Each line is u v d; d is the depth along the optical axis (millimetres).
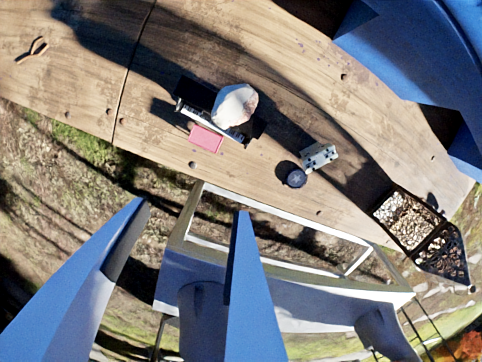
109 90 263
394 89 262
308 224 986
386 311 669
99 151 855
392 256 1430
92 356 3559
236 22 235
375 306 702
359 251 1339
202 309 431
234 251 53
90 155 848
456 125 323
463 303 3976
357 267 1445
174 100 286
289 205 394
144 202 64
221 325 408
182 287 500
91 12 189
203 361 320
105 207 1022
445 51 104
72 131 784
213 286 483
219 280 494
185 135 315
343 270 1300
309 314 643
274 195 381
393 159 359
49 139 776
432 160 364
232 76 276
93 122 285
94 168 898
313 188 379
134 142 311
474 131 170
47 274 1383
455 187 415
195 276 483
